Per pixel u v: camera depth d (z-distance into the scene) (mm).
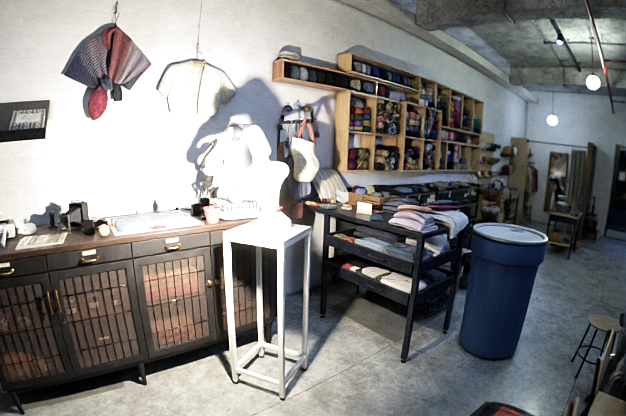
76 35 1779
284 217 1932
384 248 2475
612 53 3645
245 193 2302
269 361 2380
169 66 2298
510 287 2212
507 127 6874
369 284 2577
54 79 1760
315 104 3290
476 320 2421
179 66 2280
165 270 1916
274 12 2768
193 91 2406
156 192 2444
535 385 2007
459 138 5035
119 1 1907
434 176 5003
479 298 2396
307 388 2104
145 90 2223
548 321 2918
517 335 2341
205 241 2063
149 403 1782
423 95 4287
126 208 2307
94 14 1818
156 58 2216
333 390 2094
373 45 3662
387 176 4239
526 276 2181
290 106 3079
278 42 2870
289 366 2336
